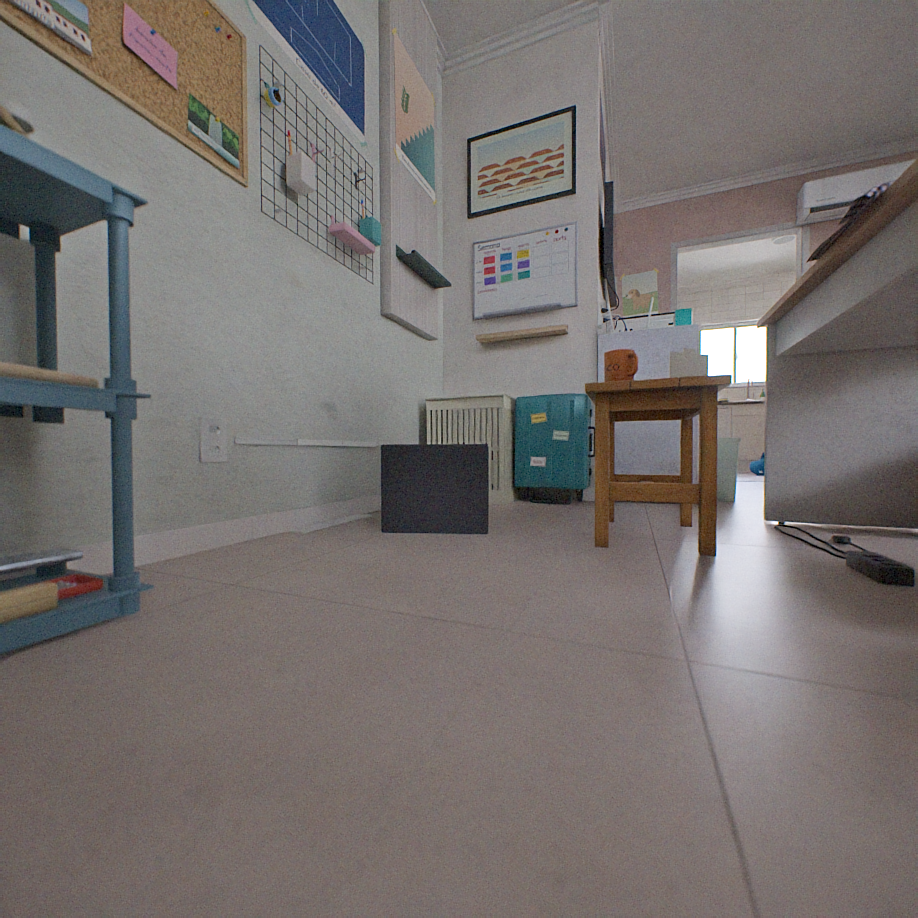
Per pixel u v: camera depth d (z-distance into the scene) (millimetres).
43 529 822
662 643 575
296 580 864
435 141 2320
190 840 285
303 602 737
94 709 431
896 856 272
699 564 976
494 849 278
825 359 1454
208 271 1141
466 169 2488
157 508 1020
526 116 2344
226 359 1192
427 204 2232
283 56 1383
